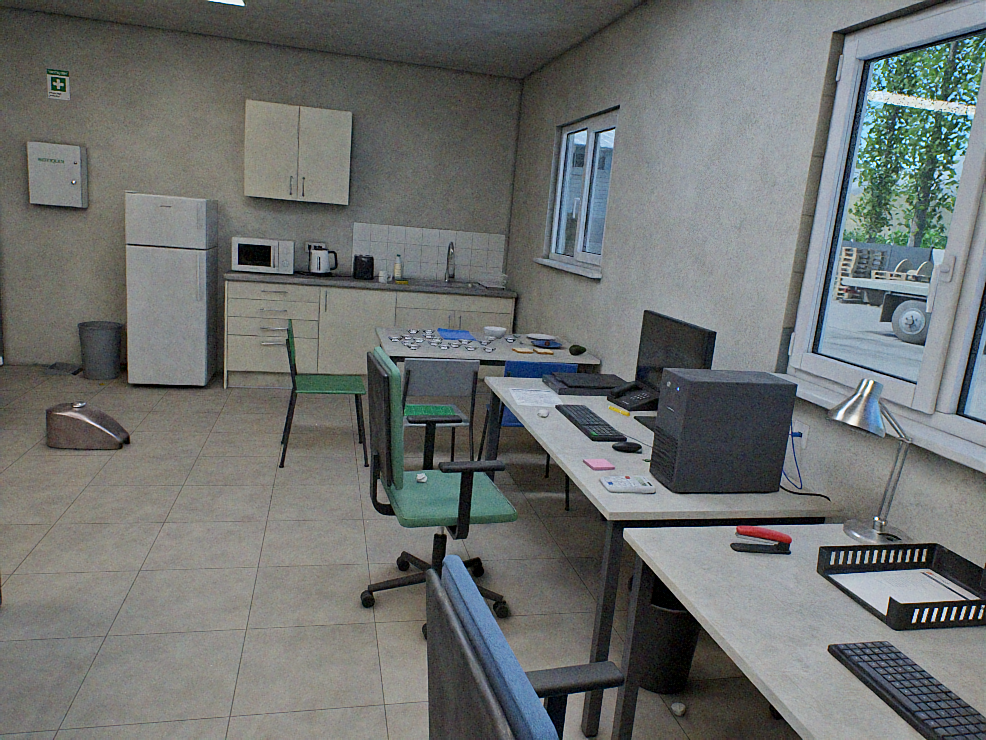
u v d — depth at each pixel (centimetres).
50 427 399.9
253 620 255.8
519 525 355.8
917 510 195.4
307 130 554.1
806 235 250.2
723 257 295.3
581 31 448.2
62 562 283.2
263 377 569.3
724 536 183.8
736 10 292.7
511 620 270.6
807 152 245.9
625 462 235.5
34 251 558.4
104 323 567.2
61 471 371.7
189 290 529.2
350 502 365.2
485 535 341.1
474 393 357.6
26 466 374.1
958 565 169.1
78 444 403.3
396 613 268.4
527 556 323.5
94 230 564.8
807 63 247.7
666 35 353.3
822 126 242.5
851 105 232.6
